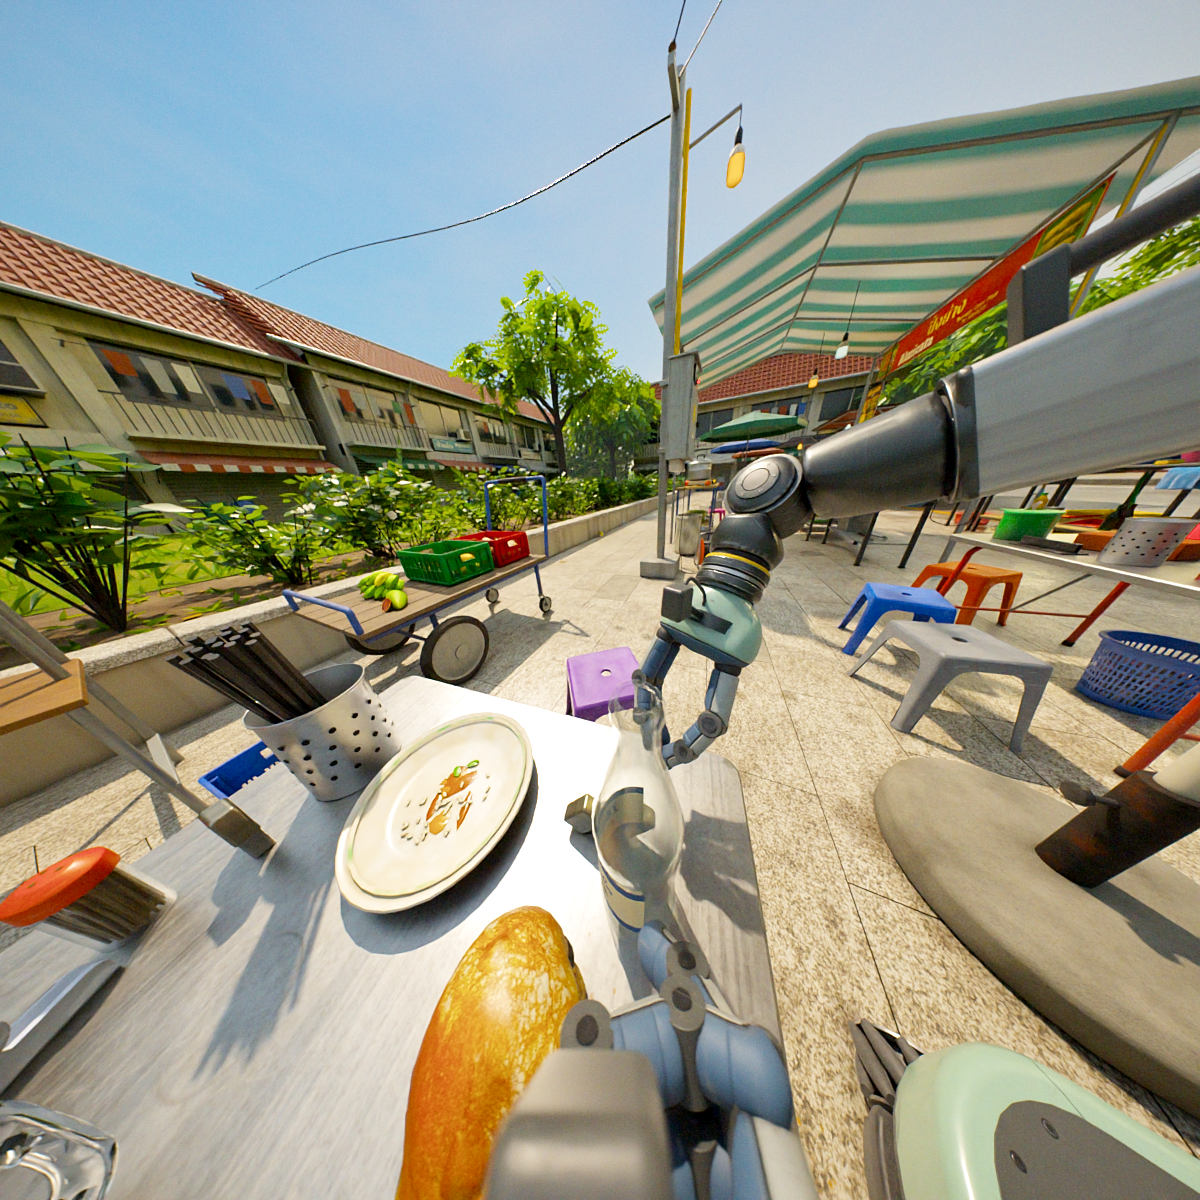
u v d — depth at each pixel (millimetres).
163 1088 149
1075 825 447
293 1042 160
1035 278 121
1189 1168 213
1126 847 404
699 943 185
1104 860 423
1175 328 96
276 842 257
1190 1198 204
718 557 219
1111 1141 223
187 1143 136
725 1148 71
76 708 577
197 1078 151
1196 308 93
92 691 772
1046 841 482
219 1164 131
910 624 914
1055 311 120
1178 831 370
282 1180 127
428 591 1220
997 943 423
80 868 183
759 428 7024
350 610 833
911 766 659
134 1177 129
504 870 228
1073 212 1441
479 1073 120
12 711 554
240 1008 172
